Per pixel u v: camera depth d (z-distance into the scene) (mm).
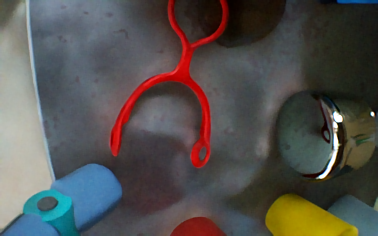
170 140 237
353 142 207
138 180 236
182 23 211
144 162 233
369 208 360
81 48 186
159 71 215
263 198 311
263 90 263
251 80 254
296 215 285
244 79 250
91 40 187
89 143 208
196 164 236
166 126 232
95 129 207
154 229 259
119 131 192
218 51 231
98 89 199
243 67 246
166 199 254
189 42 218
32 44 170
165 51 212
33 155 912
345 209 369
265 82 262
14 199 921
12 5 745
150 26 202
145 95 216
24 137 882
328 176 219
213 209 283
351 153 209
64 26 176
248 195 298
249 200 302
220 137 258
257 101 264
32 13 164
